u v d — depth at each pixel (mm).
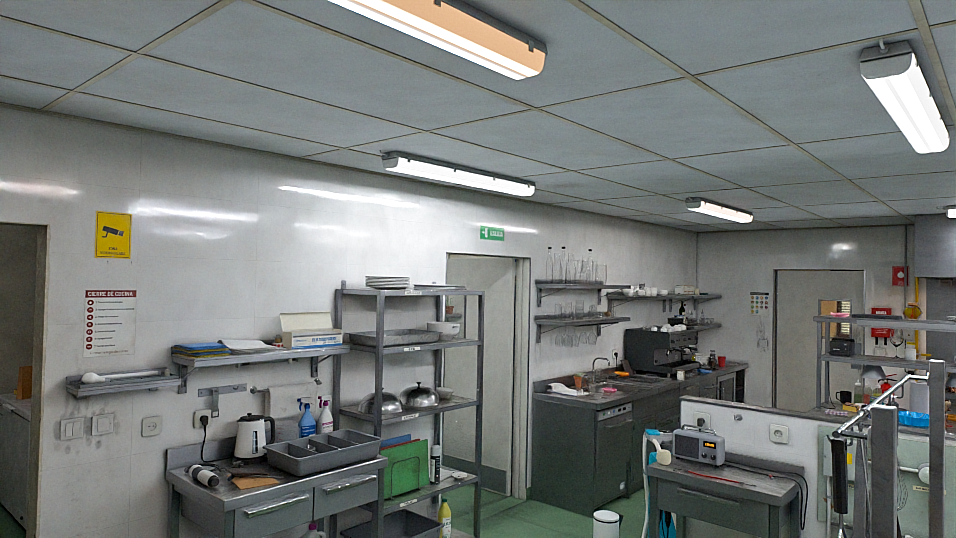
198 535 3095
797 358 7157
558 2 1494
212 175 3148
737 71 1950
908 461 2787
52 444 2626
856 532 1194
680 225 7109
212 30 1708
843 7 1489
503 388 5292
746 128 2656
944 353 6211
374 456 3229
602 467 4883
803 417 3084
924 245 5538
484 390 5423
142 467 2896
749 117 2466
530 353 5210
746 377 7474
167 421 2982
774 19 1564
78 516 2699
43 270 2629
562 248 5135
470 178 3710
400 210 4109
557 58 1869
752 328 7445
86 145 2721
